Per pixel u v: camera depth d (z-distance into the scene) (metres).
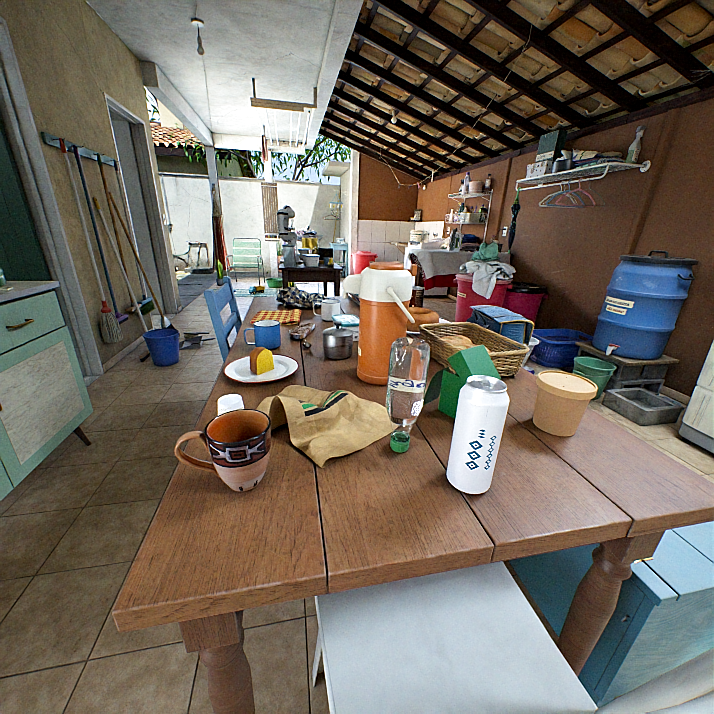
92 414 2.052
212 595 0.348
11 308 1.275
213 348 3.197
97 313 2.553
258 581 0.363
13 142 1.977
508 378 0.892
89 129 2.558
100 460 1.665
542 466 0.558
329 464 0.545
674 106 2.480
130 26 2.913
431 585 0.713
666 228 2.514
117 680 0.873
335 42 2.818
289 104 3.999
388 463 0.552
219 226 6.762
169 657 0.923
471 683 0.562
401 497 0.483
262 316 1.368
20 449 1.285
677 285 2.198
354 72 3.934
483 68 2.897
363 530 0.428
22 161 2.017
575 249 3.317
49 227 2.163
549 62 2.732
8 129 1.952
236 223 8.004
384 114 4.655
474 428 0.449
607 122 2.996
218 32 2.956
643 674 0.804
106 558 1.185
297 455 0.564
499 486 0.511
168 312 4.311
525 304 3.563
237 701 0.519
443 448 0.595
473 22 2.574
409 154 5.864
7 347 1.249
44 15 2.120
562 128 3.533
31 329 1.369
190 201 7.647
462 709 0.530
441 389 0.702
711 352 1.818
